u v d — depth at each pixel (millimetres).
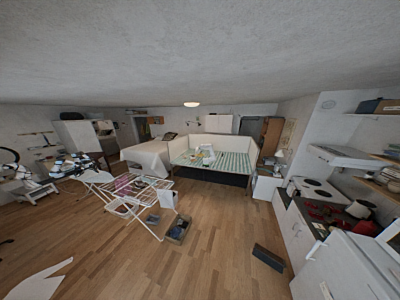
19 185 2497
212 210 2185
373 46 452
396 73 787
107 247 1601
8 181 2377
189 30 351
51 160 2943
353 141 1499
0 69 629
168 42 409
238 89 1262
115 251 1554
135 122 5417
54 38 380
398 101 935
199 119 4171
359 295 609
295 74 780
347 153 1303
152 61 557
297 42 420
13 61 538
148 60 546
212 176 3000
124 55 496
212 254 1506
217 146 3647
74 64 578
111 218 2046
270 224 1898
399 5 277
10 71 659
